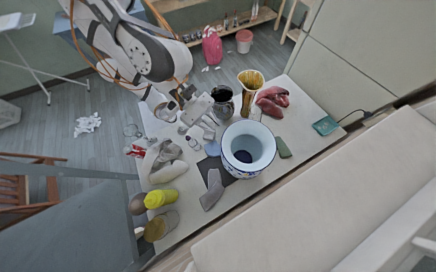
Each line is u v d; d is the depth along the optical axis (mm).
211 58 2121
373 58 564
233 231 316
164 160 603
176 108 400
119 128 1745
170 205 586
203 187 615
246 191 604
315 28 712
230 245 304
